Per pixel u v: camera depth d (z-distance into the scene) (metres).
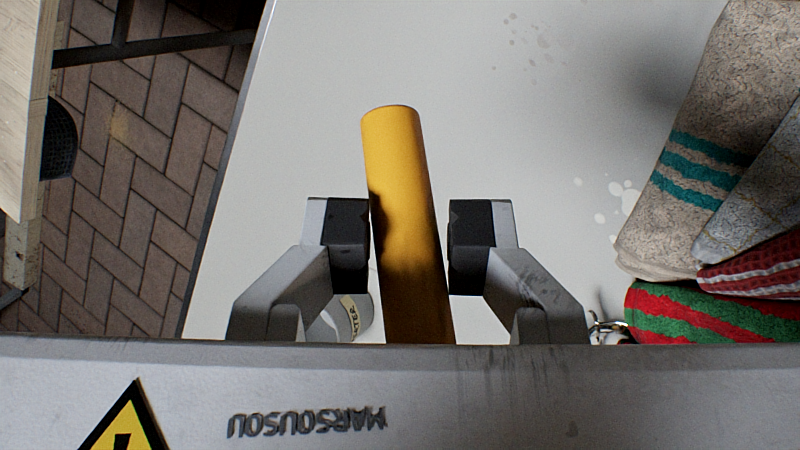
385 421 0.099
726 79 0.363
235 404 0.101
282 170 0.591
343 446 0.096
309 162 0.574
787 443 0.096
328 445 0.096
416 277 0.145
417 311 0.143
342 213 0.145
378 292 0.582
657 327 0.433
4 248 2.232
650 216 0.417
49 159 0.824
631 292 0.449
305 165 0.577
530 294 0.128
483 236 0.140
